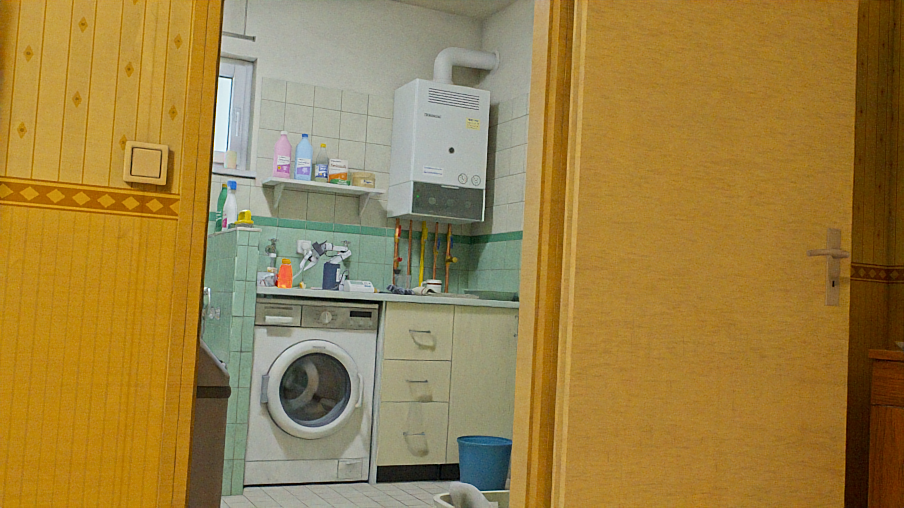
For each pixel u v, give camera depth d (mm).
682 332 2183
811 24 2343
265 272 4305
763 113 2284
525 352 2201
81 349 1692
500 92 5015
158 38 1772
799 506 2270
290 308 4105
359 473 4231
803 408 2286
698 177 2215
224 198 4395
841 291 2338
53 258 1676
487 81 5170
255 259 3905
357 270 4883
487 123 4893
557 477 2093
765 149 2281
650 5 2192
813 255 2247
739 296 2239
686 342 2186
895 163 2691
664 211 2181
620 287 2135
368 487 4156
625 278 2140
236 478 3840
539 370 2136
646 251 2161
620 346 2128
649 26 2189
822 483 2295
